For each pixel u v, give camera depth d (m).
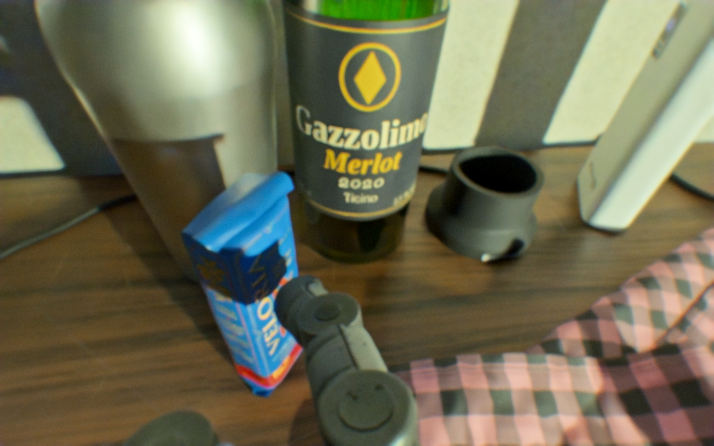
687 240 0.284
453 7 0.278
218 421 0.180
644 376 0.193
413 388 0.187
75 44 0.125
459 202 0.252
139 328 0.212
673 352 0.187
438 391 0.184
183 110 0.143
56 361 0.197
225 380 0.194
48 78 0.267
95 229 0.263
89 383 0.190
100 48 0.124
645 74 0.255
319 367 0.094
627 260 0.266
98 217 0.271
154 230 0.265
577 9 0.294
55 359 0.197
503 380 0.187
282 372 0.186
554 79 0.333
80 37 0.124
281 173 0.133
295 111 0.191
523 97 0.341
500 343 0.216
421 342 0.214
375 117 0.173
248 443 0.174
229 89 0.146
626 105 0.272
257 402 0.187
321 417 0.079
